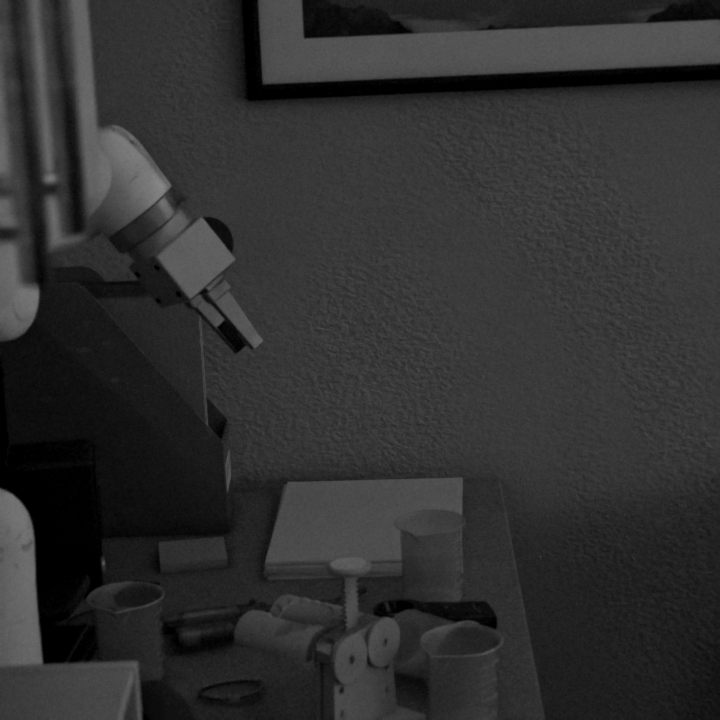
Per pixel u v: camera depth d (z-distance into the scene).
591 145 2.442
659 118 2.433
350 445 2.541
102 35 2.415
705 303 2.490
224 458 2.381
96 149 1.134
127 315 2.349
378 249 2.477
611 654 2.608
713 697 2.622
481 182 2.455
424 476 2.550
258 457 2.546
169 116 2.439
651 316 2.495
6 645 1.683
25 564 1.683
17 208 0.701
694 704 2.625
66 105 0.781
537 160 2.448
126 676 1.178
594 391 2.520
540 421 2.530
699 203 2.459
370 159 2.449
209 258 1.873
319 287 2.490
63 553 2.186
